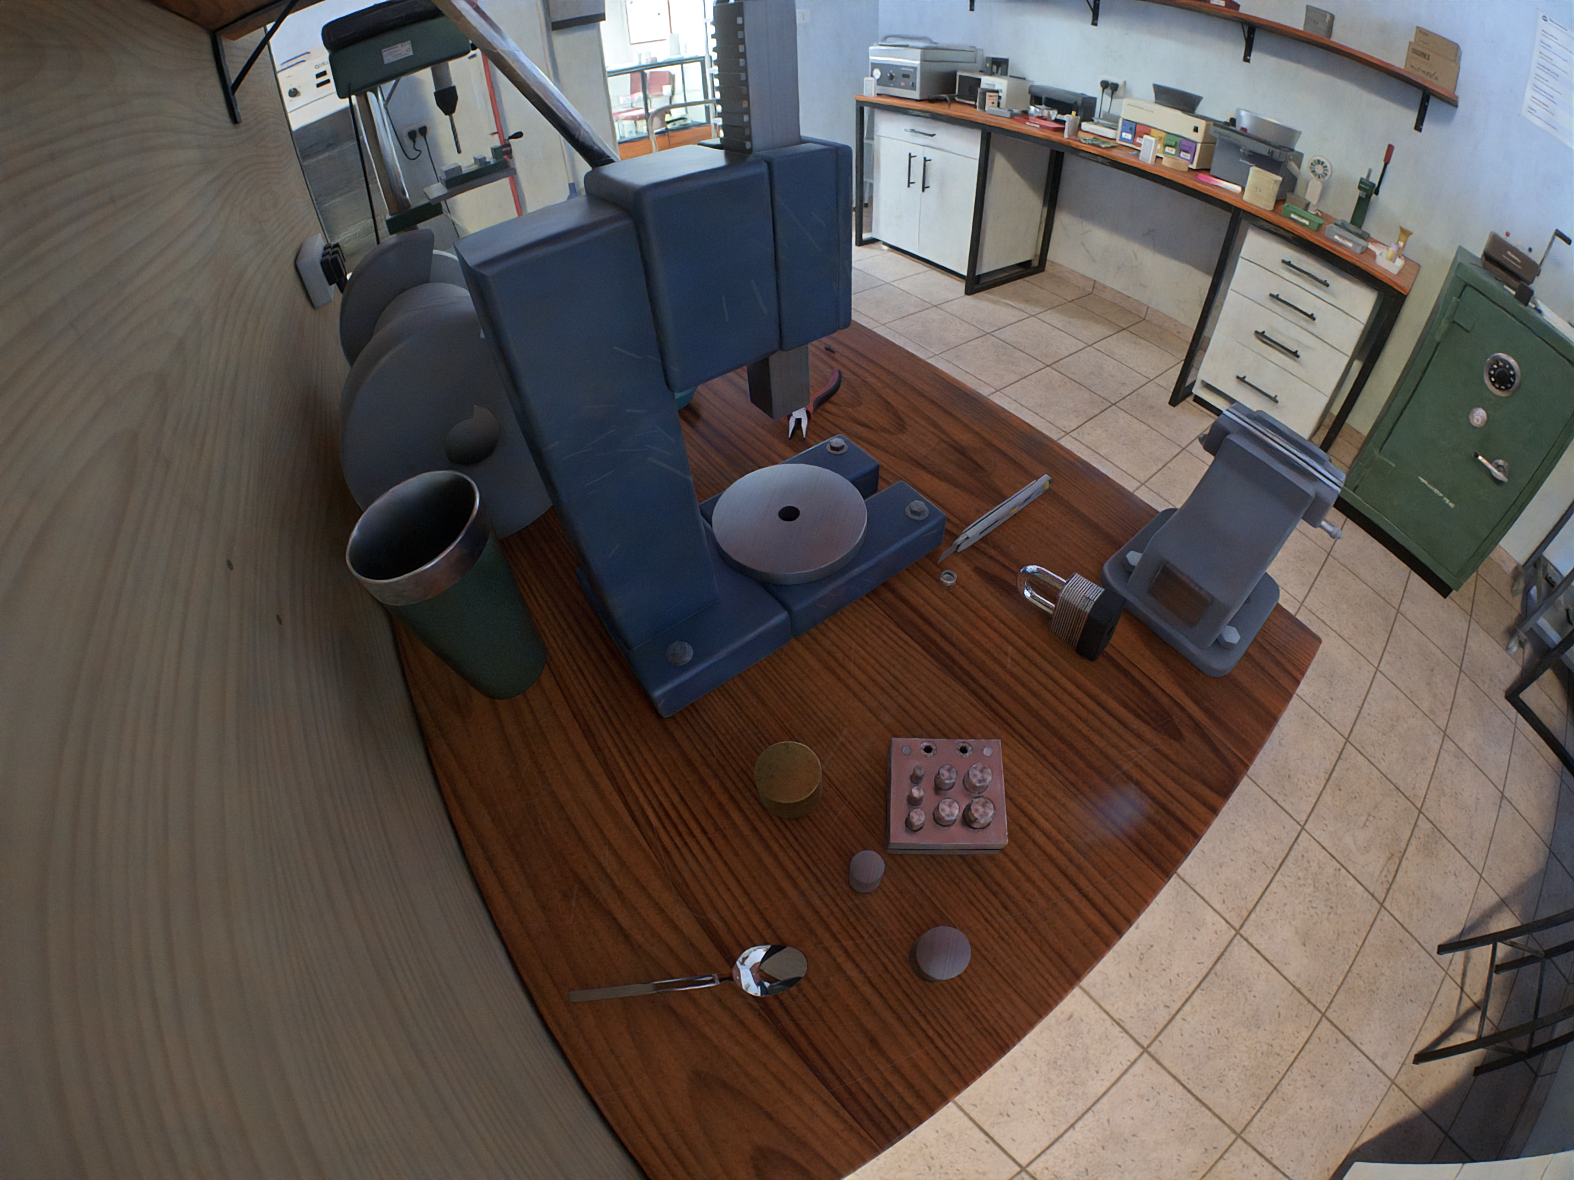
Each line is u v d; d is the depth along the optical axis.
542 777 0.353
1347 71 1.135
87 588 0.097
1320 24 1.034
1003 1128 0.692
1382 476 1.402
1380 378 1.646
